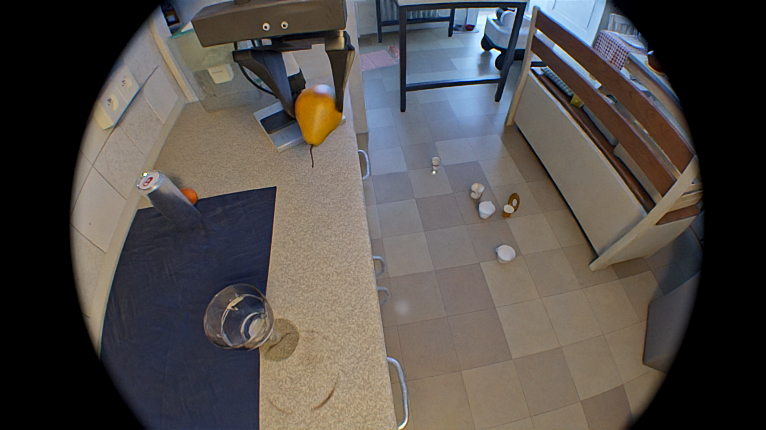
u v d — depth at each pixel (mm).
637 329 1228
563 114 1498
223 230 575
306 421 381
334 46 247
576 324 1273
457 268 1471
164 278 516
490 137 2033
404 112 2241
